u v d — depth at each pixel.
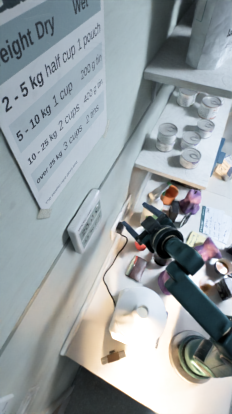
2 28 0.171
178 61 0.539
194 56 0.507
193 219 1.073
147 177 1.150
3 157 0.222
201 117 0.896
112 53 0.353
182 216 1.083
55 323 0.592
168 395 0.735
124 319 0.668
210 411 0.712
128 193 0.885
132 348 0.805
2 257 0.278
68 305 0.649
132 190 0.943
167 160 0.784
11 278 0.315
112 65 0.368
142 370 0.771
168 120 0.896
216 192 1.152
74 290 0.651
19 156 0.238
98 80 0.337
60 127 0.289
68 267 0.527
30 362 0.518
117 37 0.350
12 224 0.273
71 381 1.335
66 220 0.420
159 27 0.518
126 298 0.700
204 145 0.818
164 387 0.746
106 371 0.772
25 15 0.185
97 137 0.408
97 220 0.523
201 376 0.678
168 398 0.731
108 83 0.378
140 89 0.552
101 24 0.291
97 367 0.778
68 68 0.261
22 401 0.566
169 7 0.533
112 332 0.765
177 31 0.624
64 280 0.534
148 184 1.189
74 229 0.421
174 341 0.774
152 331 0.650
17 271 0.323
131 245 1.011
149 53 0.518
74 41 0.254
